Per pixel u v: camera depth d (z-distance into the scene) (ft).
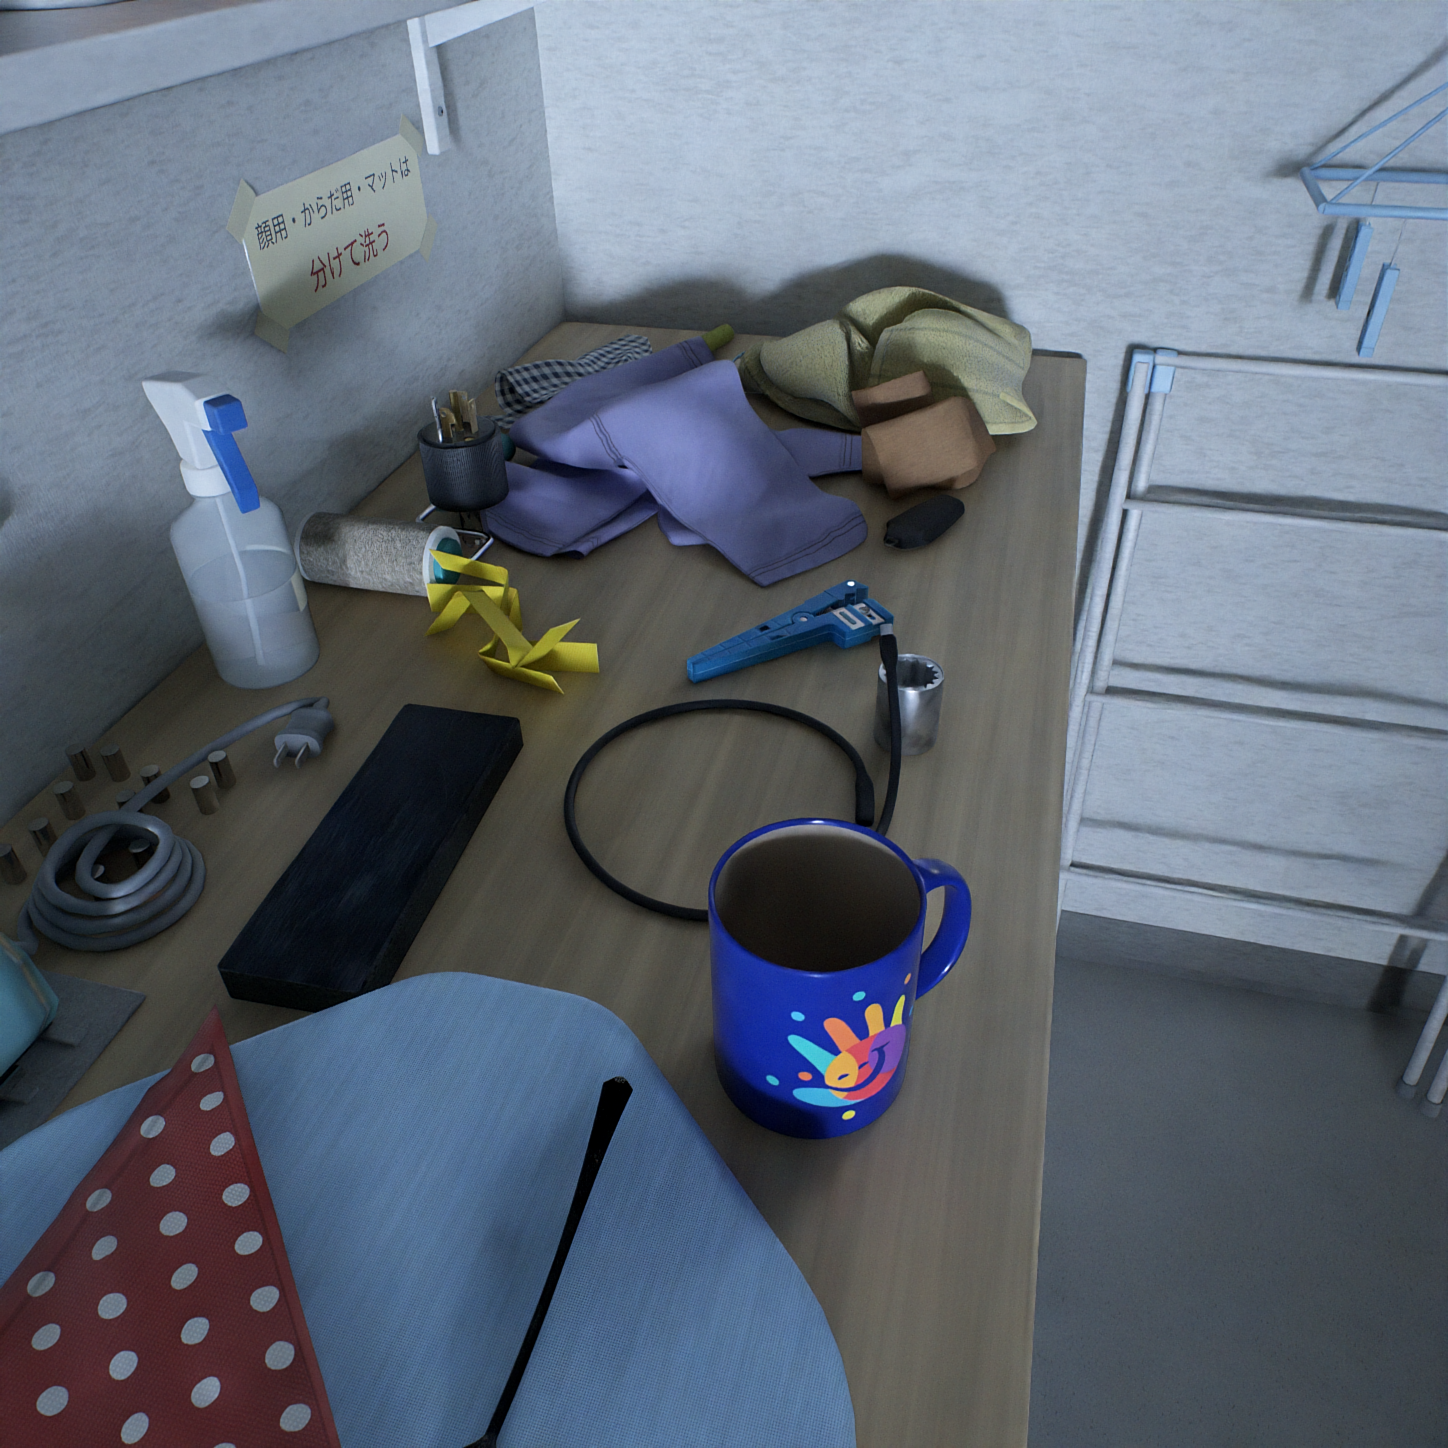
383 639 2.468
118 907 1.767
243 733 2.129
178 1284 1.264
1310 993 5.105
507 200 3.558
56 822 2.026
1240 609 4.124
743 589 2.601
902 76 3.396
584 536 2.785
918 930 1.356
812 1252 1.387
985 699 2.257
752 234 3.782
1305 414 3.670
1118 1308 4.062
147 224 2.160
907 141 3.497
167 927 1.825
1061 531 2.784
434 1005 1.570
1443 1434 3.718
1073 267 3.588
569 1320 1.233
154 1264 1.281
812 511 2.753
